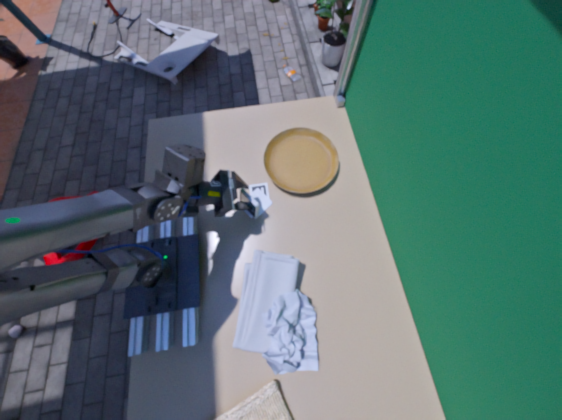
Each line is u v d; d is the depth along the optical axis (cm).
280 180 66.5
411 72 41.5
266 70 186.8
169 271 52.3
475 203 32.4
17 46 186.0
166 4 220.1
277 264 51.9
